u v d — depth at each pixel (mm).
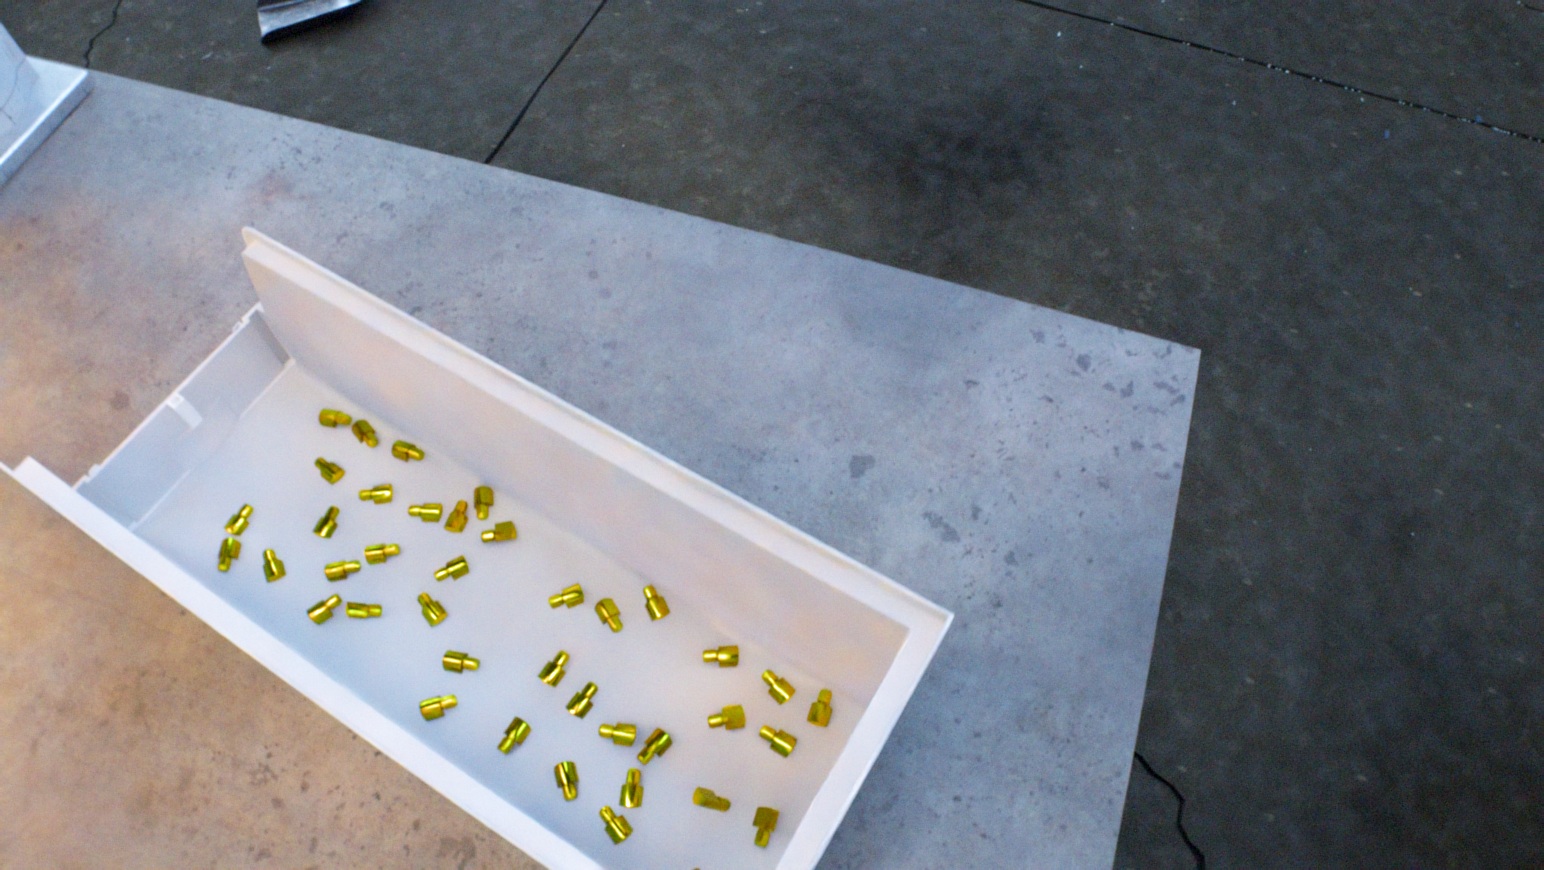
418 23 1977
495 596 490
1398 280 1668
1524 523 1447
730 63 1914
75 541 510
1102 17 1989
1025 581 502
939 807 449
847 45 1940
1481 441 1515
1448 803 1252
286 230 613
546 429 409
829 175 1772
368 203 623
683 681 470
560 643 479
